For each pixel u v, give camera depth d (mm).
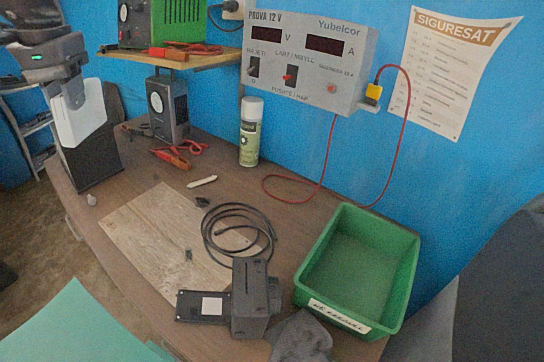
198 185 705
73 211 571
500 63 325
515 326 235
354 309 438
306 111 677
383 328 325
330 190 739
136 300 418
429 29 378
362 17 461
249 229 595
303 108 678
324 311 393
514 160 373
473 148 433
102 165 661
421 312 536
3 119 1488
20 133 1509
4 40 185
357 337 387
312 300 396
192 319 400
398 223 644
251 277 363
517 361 222
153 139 897
